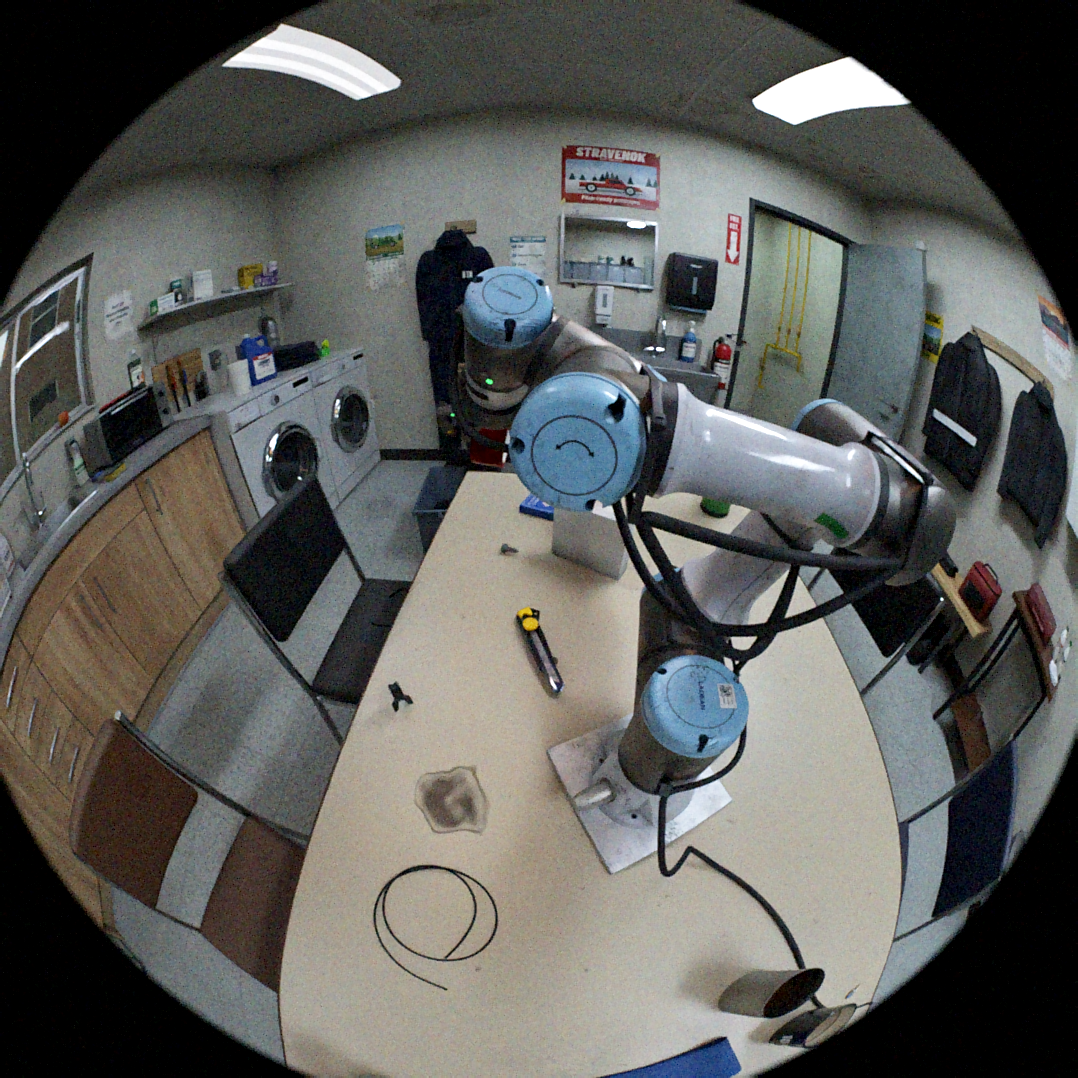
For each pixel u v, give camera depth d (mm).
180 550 1185
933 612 520
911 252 846
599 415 146
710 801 356
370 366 2429
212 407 1318
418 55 516
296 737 1082
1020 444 531
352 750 417
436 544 775
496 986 191
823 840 282
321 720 1152
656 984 179
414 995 167
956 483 1156
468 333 246
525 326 225
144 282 883
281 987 108
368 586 1053
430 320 2124
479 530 817
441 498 2178
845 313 1742
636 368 249
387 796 373
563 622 611
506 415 360
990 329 538
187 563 1228
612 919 260
